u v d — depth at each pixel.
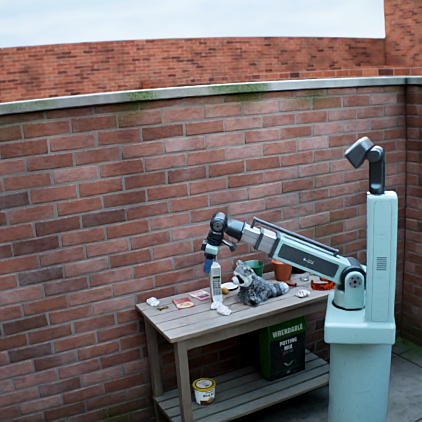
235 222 2.229
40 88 10.485
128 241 2.690
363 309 2.220
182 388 2.444
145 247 2.737
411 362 3.383
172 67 11.666
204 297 2.776
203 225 2.863
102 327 2.704
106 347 2.730
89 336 2.678
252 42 12.433
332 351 2.307
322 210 3.208
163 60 11.545
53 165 2.453
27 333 2.532
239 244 2.985
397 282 3.629
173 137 2.701
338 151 3.187
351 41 13.728
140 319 2.794
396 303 3.663
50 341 2.591
